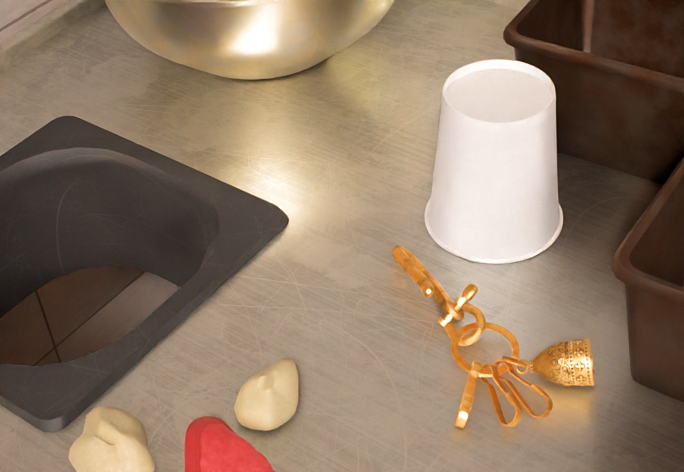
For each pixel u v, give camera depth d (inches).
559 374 21.59
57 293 38.58
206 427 21.17
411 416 21.71
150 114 29.65
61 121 29.24
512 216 24.02
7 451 21.65
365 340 23.24
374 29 32.10
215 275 24.60
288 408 21.54
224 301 24.33
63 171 28.38
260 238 25.42
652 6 27.80
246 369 22.85
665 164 25.63
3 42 31.85
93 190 28.86
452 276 24.49
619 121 25.46
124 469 20.41
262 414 21.25
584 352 21.43
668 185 21.16
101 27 33.06
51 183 28.54
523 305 23.72
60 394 22.33
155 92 30.40
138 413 22.16
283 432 21.60
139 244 29.75
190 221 27.46
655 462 20.59
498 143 22.89
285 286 24.56
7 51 31.66
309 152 28.04
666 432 21.07
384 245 25.35
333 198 26.67
